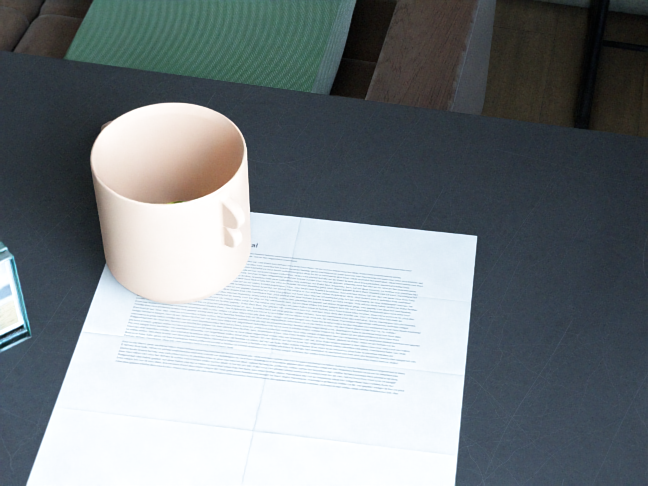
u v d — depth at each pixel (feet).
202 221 4.188
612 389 4.264
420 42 6.275
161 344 4.379
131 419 4.169
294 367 4.316
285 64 6.534
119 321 4.447
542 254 4.674
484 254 4.672
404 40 6.285
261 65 6.528
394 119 5.169
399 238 4.722
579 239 4.726
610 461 4.073
